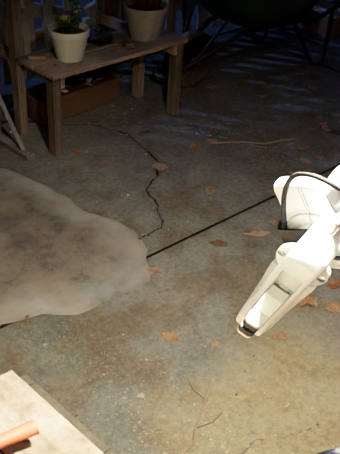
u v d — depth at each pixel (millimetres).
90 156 3549
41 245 2973
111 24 3921
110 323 2640
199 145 3683
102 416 2306
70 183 3351
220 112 3985
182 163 3542
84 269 2868
